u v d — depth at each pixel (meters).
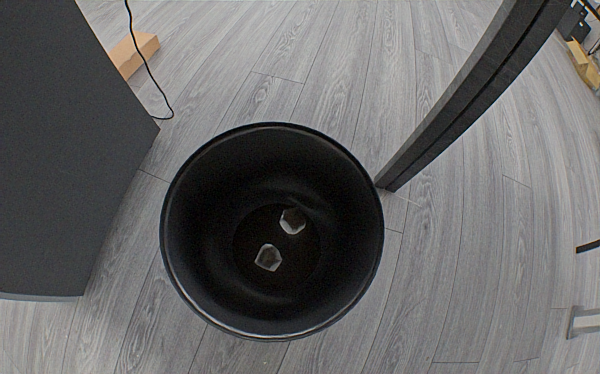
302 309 0.301
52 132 0.315
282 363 0.424
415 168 0.458
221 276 0.384
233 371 0.414
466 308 0.442
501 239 0.511
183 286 0.243
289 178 0.454
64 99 0.322
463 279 0.478
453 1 1.132
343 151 0.307
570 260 0.422
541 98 0.774
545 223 0.509
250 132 0.328
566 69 0.977
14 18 0.163
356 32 0.885
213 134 0.679
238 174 0.410
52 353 0.367
